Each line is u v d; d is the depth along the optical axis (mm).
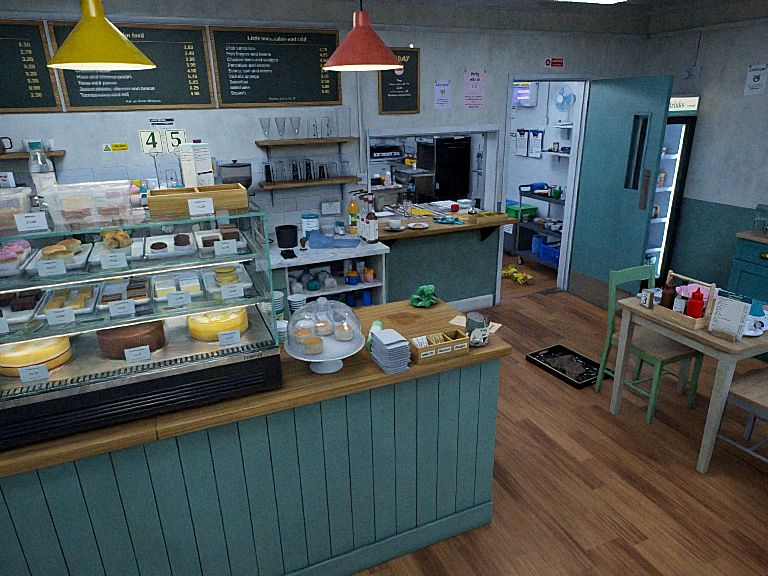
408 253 4318
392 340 1840
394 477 2051
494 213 4341
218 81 3331
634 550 2194
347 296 3870
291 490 1872
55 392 1459
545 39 4196
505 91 4201
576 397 3330
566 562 2145
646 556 2164
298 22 3412
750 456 2748
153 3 3082
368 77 3726
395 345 1821
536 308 4770
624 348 2961
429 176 7417
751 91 3874
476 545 2237
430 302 2448
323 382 1793
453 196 7557
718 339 2428
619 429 2998
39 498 1520
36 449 1473
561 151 5544
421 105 3953
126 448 1577
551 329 4326
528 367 3719
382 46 1667
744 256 3683
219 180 3544
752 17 3791
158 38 3137
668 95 3789
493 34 4003
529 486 2572
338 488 1956
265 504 1846
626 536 2265
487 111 4193
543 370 3673
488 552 2201
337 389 1763
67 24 2936
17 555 1547
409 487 2101
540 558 2166
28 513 1521
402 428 1988
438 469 2134
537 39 4167
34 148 1562
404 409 1962
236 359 1645
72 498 1559
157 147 1732
